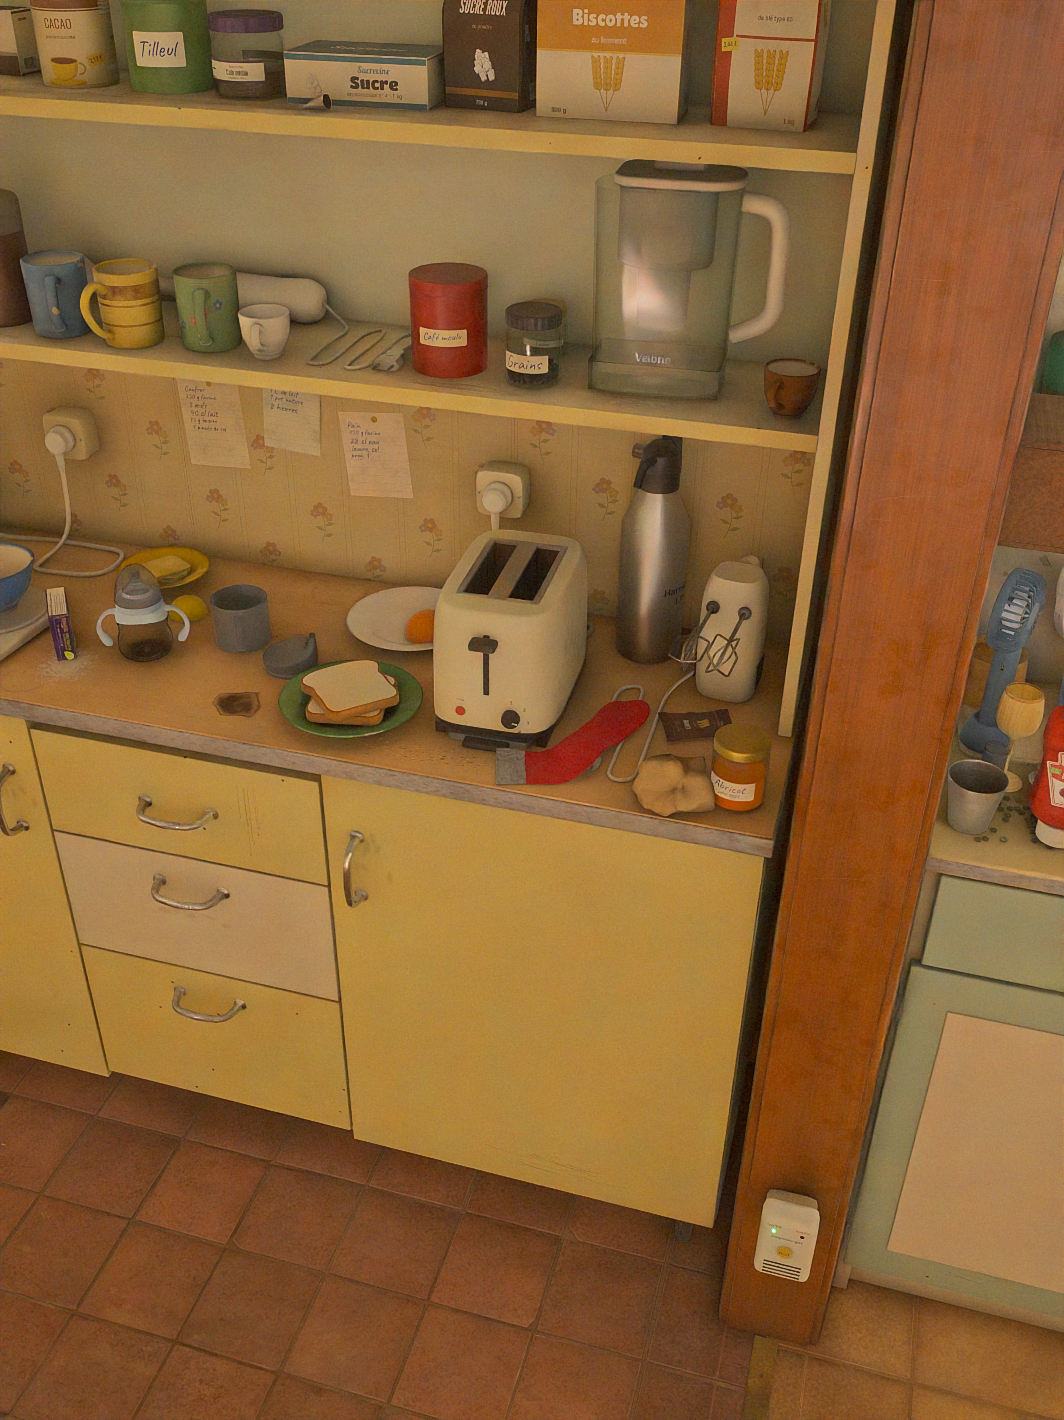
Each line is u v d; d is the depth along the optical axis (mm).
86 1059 2210
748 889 1634
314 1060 2044
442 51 1548
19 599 1939
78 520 2197
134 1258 2069
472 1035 1914
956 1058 1704
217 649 1915
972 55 1043
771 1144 1754
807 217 1625
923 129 1079
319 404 1955
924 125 1078
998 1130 1749
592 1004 1813
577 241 1717
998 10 1022
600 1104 1915
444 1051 1949
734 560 1906
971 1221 1853
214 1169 2207
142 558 2115
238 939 1946
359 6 1640
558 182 1685
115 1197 2160
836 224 1620
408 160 1723
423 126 1462
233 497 2088
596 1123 1940
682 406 1595
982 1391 1907
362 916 1848
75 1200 2154
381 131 1478
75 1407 1873
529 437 1894
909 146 1093
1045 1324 1983
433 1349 1950
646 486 1767
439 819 1714
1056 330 1626
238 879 1878
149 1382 1904
